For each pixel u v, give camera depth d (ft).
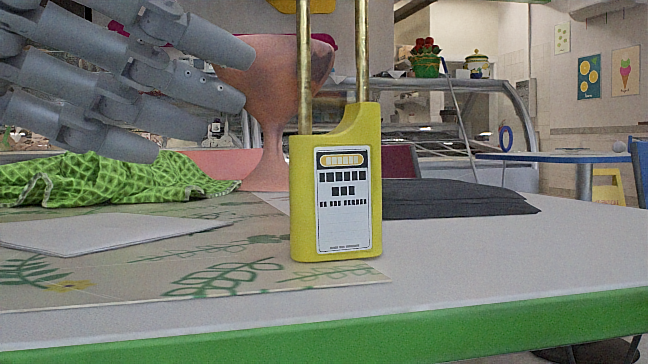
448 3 29.174
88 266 0.800
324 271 0.752
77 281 0.712
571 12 23.363
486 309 0.623
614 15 21.973
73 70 0.662
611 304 0.668
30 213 1.445
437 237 1.029
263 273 0.746
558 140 25.595
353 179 0.813
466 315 0.615
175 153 2.059
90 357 0.513
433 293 0.653
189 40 0.645
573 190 24.711
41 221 1.197
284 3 22.151
